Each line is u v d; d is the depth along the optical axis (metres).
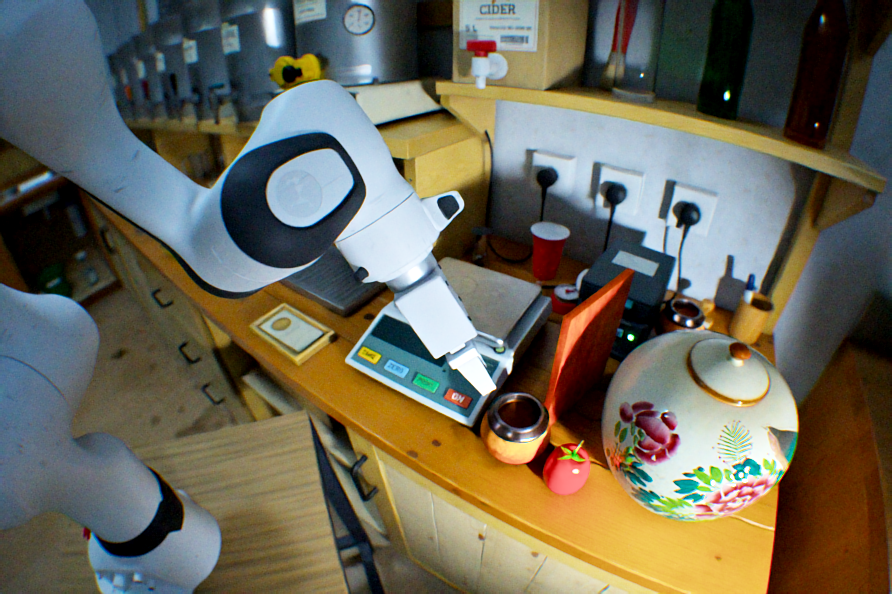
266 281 0.284
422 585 0.949
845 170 0.353
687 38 0.558
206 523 0.425
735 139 0.425
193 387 1.528
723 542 0.362
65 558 0.335
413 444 0.506
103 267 2.195
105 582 0.325
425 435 0.519
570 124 0.768
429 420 0.540
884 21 0.287
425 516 0.638
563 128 0.780
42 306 0.249
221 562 0.404
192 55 0.894
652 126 0.677
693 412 0.315
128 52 1.239
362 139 0.300
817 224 0.519
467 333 0.373
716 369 0.330
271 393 1.006
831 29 0.404
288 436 0.596
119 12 1.732
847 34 0.390
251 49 0.774
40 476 0.184
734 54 0.526
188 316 0.943
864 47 0.358
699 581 0.328
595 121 0.736
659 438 0.321
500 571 0.604
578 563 0.420
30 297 0.241
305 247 0.249
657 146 0.691
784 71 0.489
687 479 0.298
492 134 0.813
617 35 0.532
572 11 0.544
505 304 0.623
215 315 0.723
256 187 0.222
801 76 0.475
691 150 0.657
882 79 0.386
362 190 0.287
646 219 0.776
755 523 0.375
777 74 0.499
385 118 0.706
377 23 0.632
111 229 1.331
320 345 0.651
